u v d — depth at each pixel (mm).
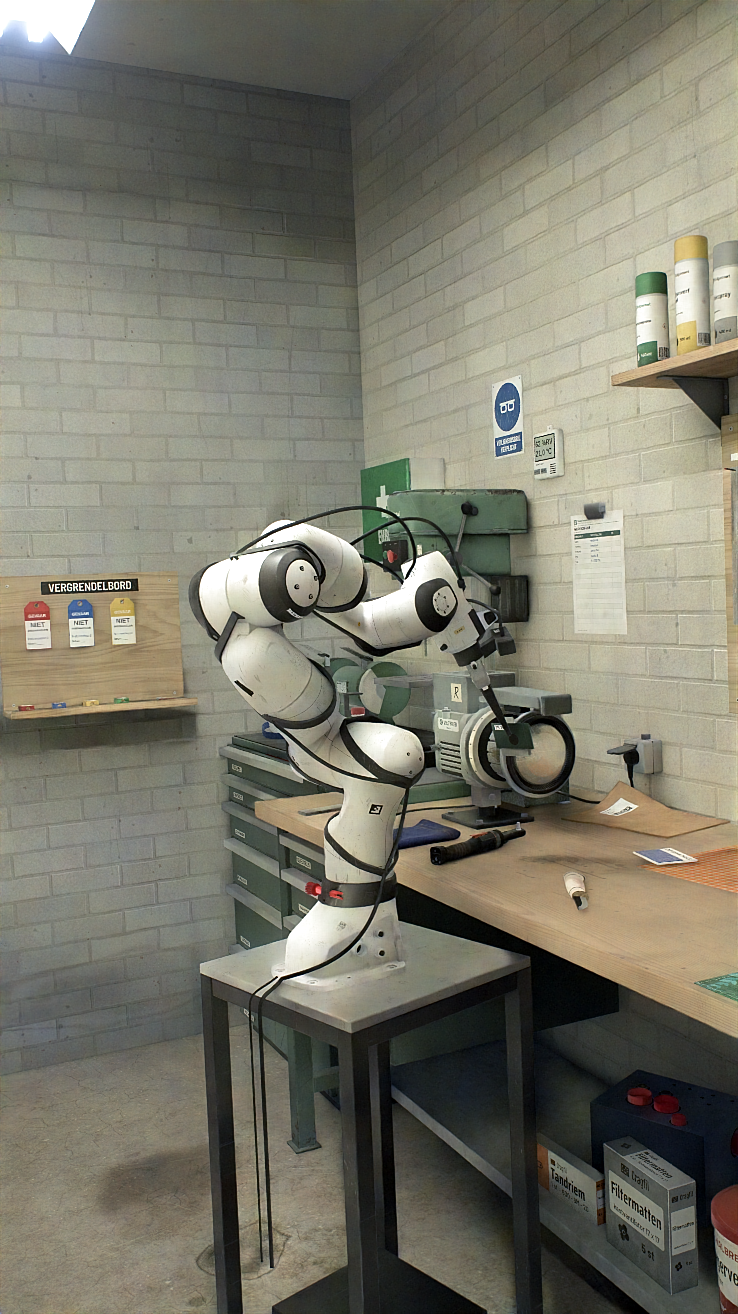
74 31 2610
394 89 3625
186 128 3677
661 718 2650
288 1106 3218
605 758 2850
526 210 3014
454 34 3283
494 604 3030
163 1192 2780
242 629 1675
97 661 3580
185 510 3709
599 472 2803
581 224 2808
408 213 3591
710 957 1599
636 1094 2380
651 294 2368
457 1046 2543
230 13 3302
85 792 3595
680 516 2551
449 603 1991
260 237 3794
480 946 1908
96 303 3569
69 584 3537
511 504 2995
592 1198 2232
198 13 3294
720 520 2440
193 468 3717
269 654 1657
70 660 3545
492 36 3109
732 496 2339
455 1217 2614
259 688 1669
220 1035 1872
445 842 2394
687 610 2549
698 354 2182
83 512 3569
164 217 3654
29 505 3499
